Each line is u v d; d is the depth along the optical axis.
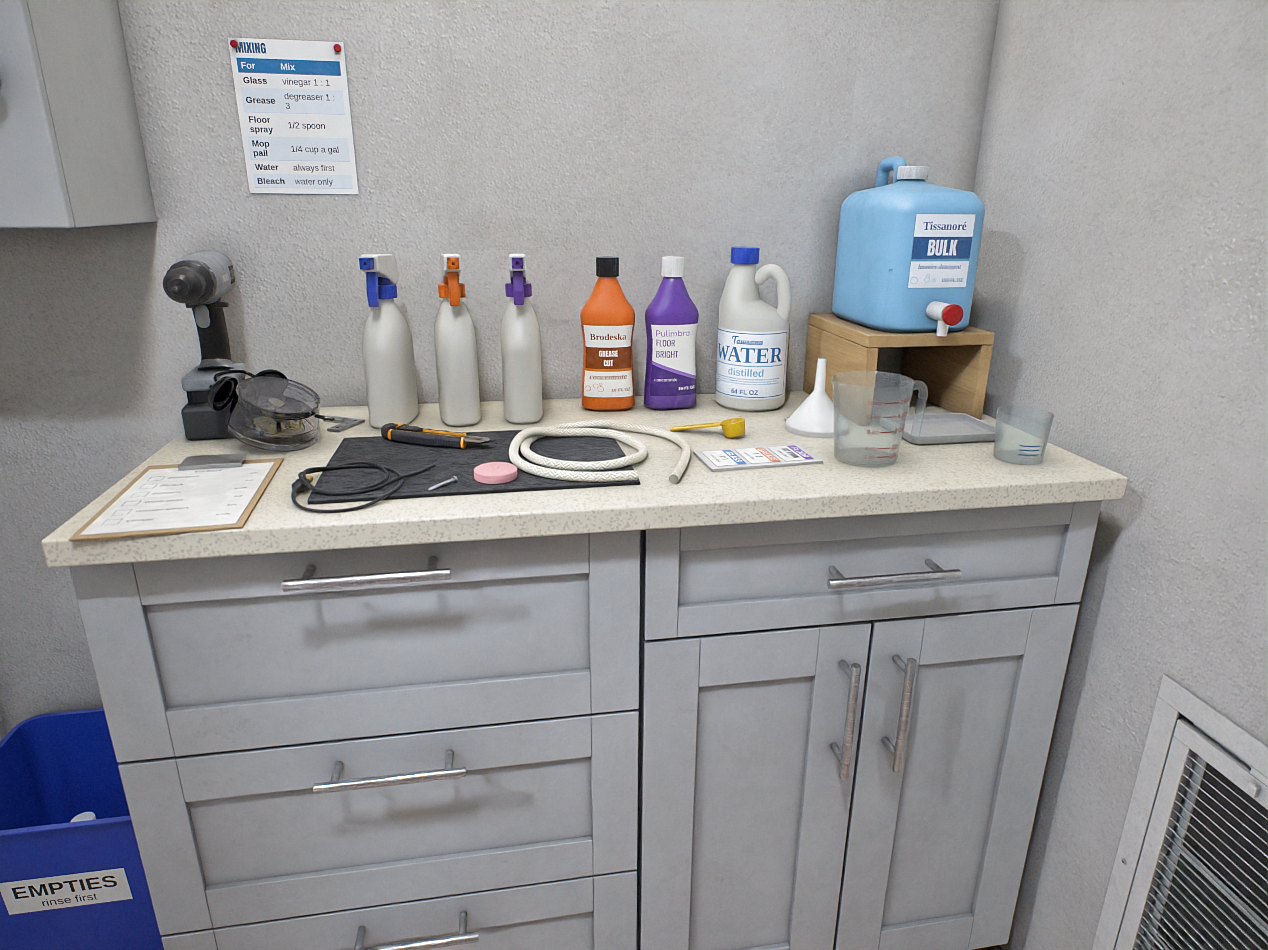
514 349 1.129
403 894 1.014
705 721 1.021
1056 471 0.988
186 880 0.950
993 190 1.282
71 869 1.111
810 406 1.132
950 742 1.108
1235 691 0.897
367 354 1.099
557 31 1.146
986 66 1.272
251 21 1.076
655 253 1.273
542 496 0.890
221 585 0.841
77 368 1.176
